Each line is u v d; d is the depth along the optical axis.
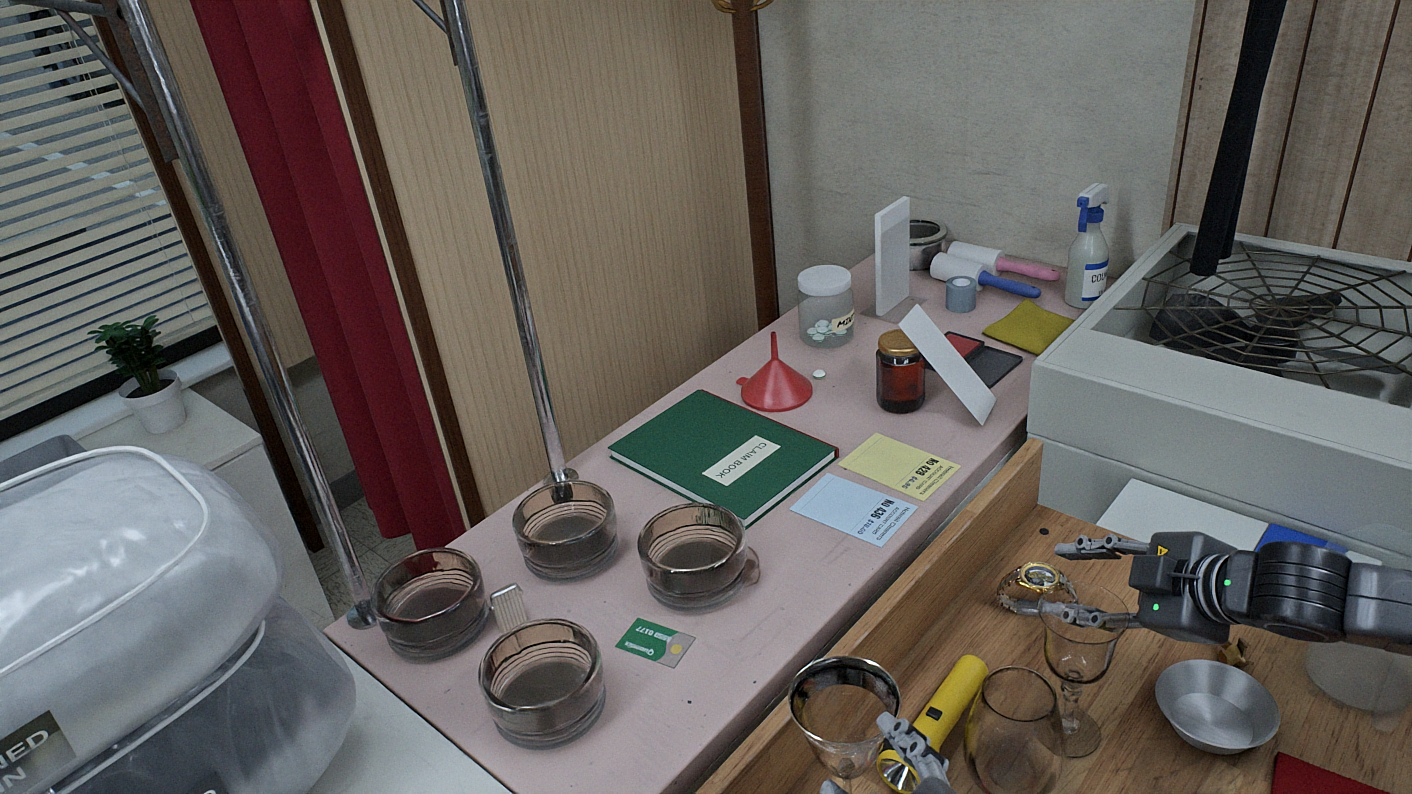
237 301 1.074
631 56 1.940
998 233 2.026
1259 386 1.310
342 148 1.620
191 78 2.243
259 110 1.774
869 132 2.122
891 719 0.757
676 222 2.174
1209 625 0.912
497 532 1.453
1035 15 1.772
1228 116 1.447
